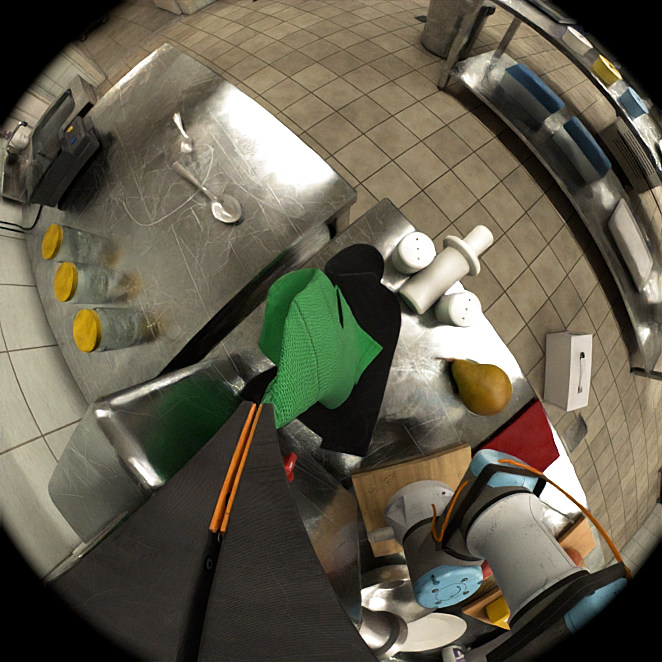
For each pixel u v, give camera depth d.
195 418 0.263
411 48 1.226
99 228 0.460
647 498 1.282
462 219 1.270
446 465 0.442
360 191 1.279
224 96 0.443
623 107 0.397
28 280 0.472
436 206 1.271
